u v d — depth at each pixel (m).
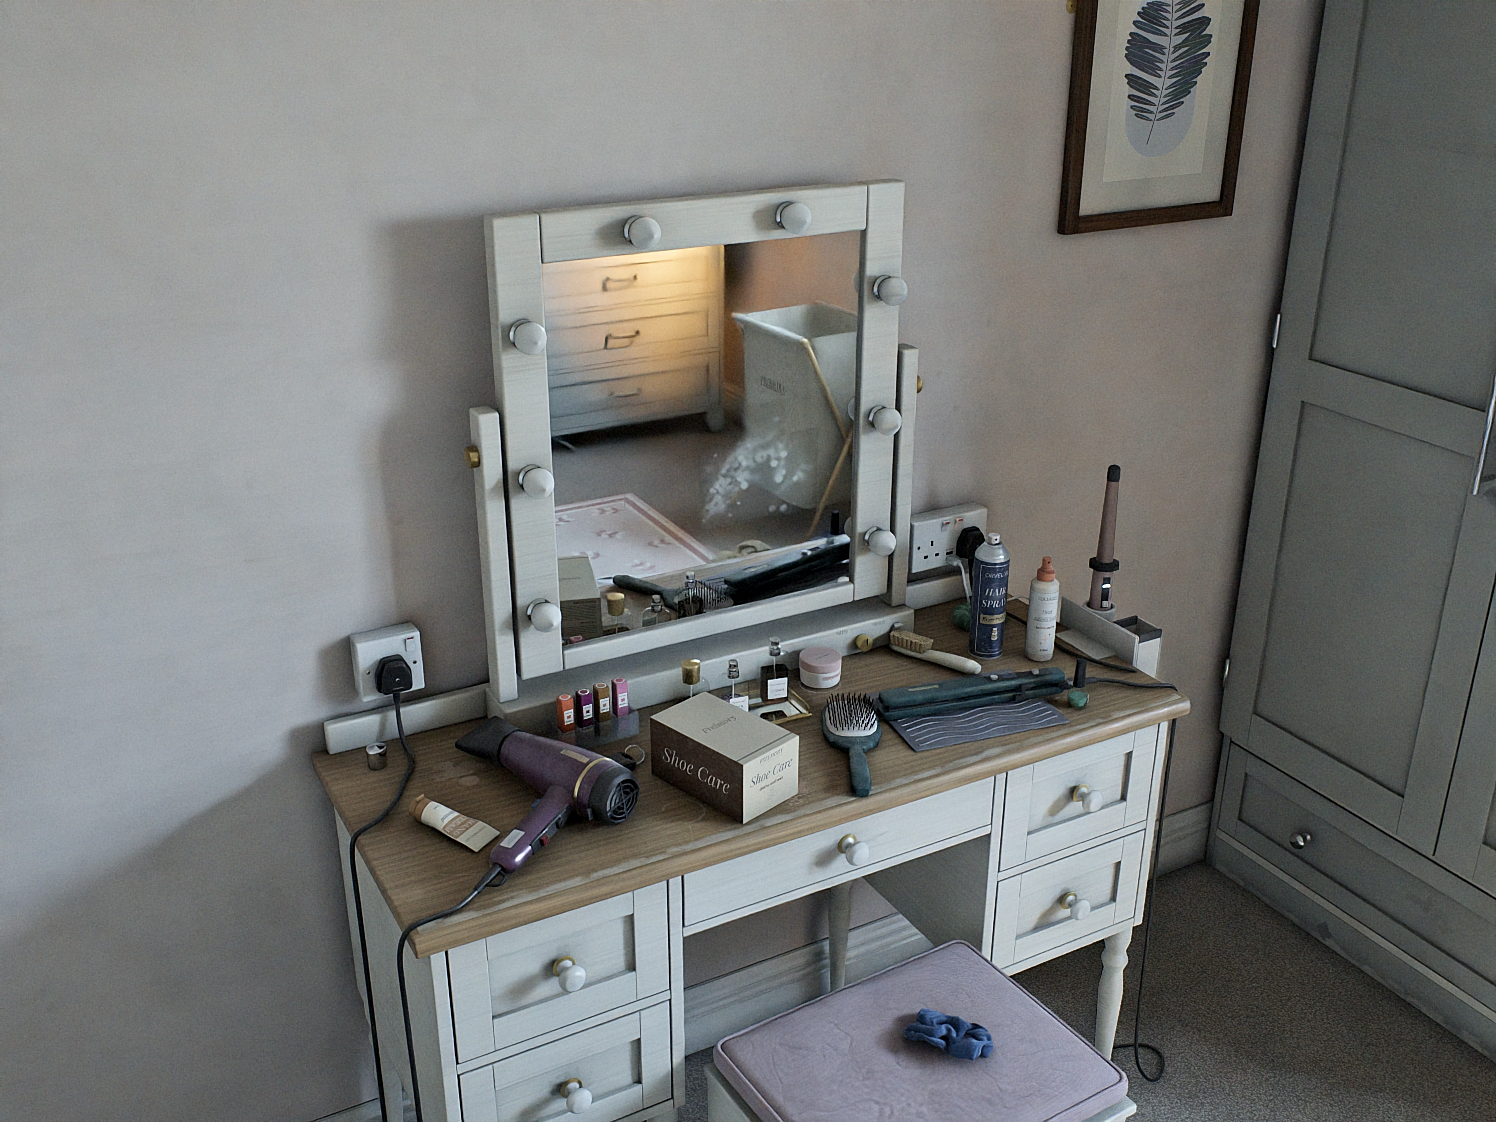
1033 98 2.200
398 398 1.882
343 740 1.972
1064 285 2.357
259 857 2.014
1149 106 2.299
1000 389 2.368
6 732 1.788
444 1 1.739
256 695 1.929
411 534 1.957
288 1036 2.139
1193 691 2.880
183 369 1.740
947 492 2.390
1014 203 2.251
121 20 1.582
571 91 1.852
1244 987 2.694
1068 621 2.337
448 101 1.782
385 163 1.771
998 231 2.255
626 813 1.808
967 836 2.019
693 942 2.464
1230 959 2.767
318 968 2.123
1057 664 2.221
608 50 1.856
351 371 1.840
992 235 2.252
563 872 1.729
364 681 1.958
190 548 1.819
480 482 1.881
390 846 1.777
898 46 2.057
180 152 1.656
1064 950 2.214
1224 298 2.543
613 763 1.813
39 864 1.866
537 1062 1.782
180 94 1.636
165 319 1.711
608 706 2.000
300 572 1.900
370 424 1.876
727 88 1.954
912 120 2.111
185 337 1.729
